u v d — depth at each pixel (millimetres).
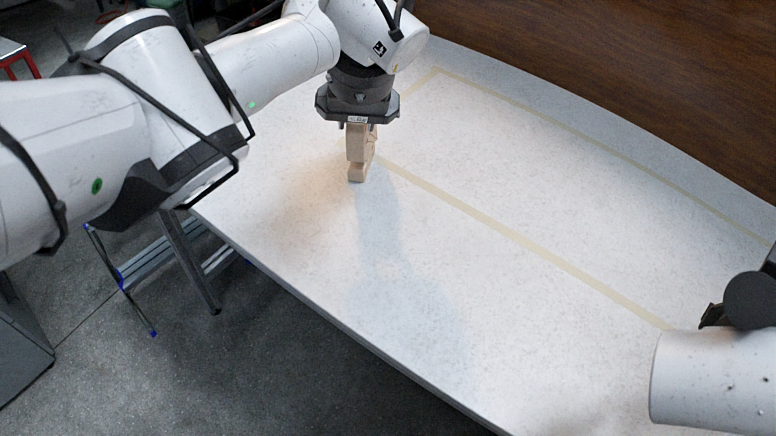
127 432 1133
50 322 1342
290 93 953
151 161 247
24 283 1435
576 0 854
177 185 254
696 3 683
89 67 218
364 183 780
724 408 191
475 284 654
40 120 160
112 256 1556
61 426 1108
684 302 636
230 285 1510
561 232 725
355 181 782
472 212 746
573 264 683
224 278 1527
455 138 870
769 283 184
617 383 549
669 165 864
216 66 297
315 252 681
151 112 245
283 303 1476
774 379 176
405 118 905
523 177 807
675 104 849
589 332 603
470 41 1107
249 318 1432
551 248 702
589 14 857
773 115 704
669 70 811
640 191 802
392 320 611
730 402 188
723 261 693
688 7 698
